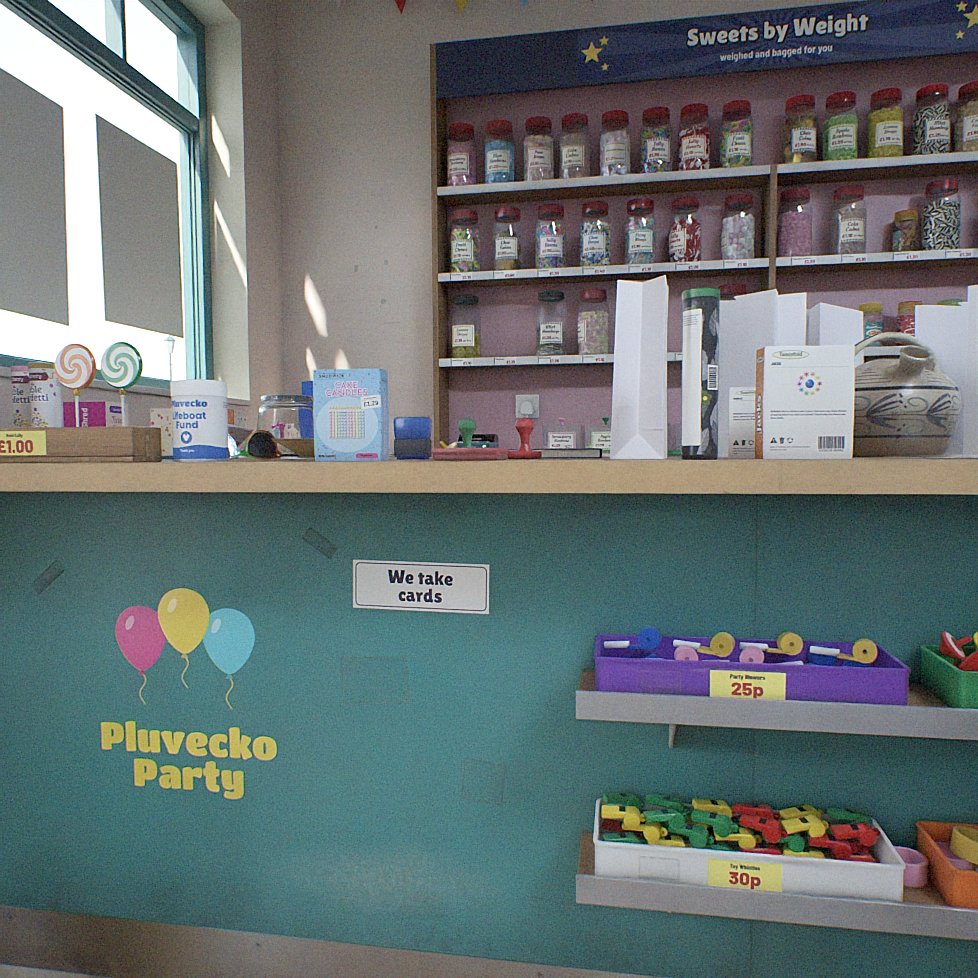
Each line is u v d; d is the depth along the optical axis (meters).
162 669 1.191
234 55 2.754
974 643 0.957
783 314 1.207
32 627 1.226
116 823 1.221
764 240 2.693
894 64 2.651
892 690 0.887
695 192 2.787
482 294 2.941
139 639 1.194
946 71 2.625
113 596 1.198
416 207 2.976
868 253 2.554
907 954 1.026
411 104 2.956
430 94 2.773
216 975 1.203
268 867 1.179
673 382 2.839
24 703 1.237
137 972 1.227
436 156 2.782
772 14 2.561
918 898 0.921
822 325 1.293
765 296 1.180
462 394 2.977
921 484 0.854
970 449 1.173
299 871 1.171
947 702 0.908
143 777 1.207
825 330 1.299
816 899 0.904
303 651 1.149
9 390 1.717
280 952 1.181
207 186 2.784
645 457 1.103
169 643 1.186
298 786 1.163
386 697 1.131
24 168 1.974
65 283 2.121
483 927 1.126
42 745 1.236
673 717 0.921
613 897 0.946
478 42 2.732
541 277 2.785
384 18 2.955
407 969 1.147
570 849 1.096
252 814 1.179
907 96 2.650
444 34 2.919
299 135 3.039
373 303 3.027
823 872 0.912
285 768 1.165
